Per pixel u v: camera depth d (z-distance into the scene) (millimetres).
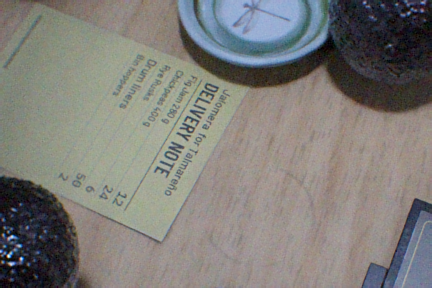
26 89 462
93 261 423
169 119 458
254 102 465
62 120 455
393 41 420
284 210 440
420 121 466
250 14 480
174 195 439
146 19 486
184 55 476
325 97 469
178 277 422
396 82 443
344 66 478
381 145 458
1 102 458
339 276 426
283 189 445
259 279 423
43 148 447
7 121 453
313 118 463
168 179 443
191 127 457
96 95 462
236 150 453
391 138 460
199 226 434
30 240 324
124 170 444
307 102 467
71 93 462
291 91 470
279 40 473
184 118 459
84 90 463
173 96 464
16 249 321
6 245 320
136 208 435
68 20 482
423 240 419
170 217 433
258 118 461
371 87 473
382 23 415
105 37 478
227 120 459
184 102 463
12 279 319
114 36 479
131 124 456
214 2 481
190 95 465
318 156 454
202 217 436
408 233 421
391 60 426
